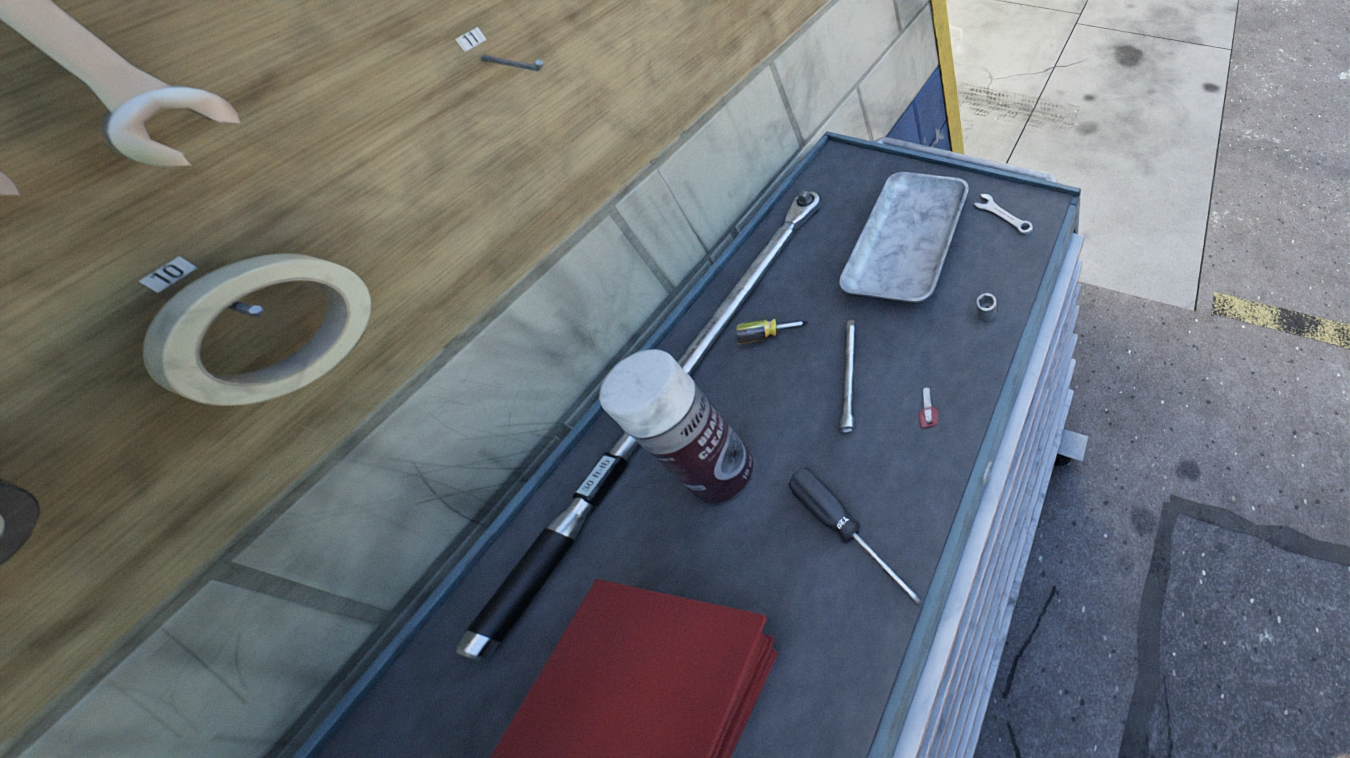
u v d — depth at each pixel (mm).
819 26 1153
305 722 590
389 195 556
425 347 608
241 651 533
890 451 755
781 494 718
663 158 867
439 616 630
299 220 502
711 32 882
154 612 478
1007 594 1064
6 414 388
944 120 1838
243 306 442
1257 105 2891
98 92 369
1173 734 1317
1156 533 1593
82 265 405
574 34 690
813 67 1160
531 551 645
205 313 428
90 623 438
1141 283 2155
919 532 692
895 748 605
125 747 478
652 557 670
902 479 732
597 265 798
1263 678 1386
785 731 572
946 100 1806
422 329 603
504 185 650
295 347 515
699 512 703
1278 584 1516
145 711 484
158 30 416
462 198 614
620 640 566
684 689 542
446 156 593
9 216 376
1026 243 992
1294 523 1615
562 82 688
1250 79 3040
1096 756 1291
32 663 417
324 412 542
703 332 844
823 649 616
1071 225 1049
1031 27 3357
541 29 655
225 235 464
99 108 399
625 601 587
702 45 870
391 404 606
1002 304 909
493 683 593
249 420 497
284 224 494
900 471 738
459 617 630
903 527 695
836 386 814
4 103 367
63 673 431
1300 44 3275
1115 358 1947
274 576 546
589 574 658
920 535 690
